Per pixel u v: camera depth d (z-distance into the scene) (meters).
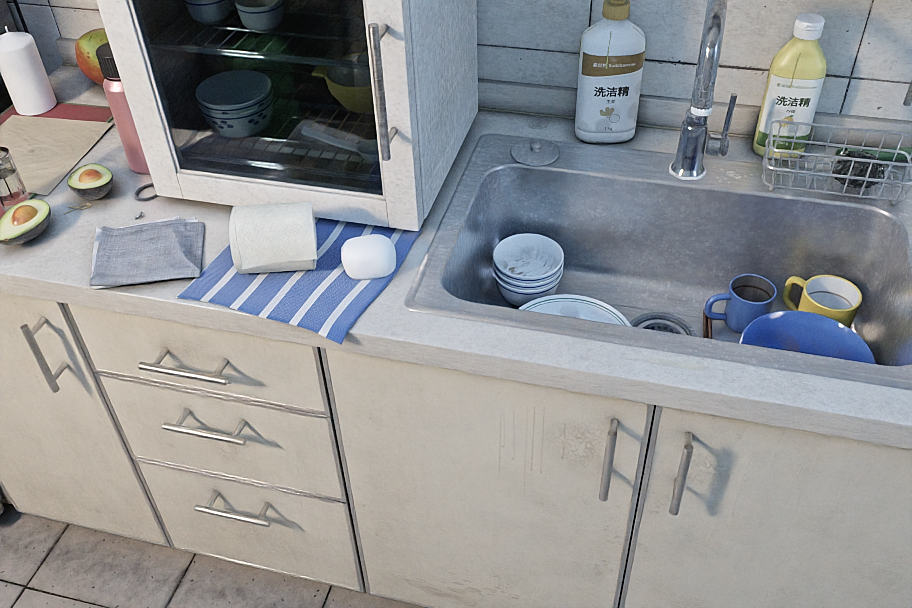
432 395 1.189
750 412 1.027
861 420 0.989
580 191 1.388
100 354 1.331
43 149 1.463
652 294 1.446
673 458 1.145
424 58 1.132
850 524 1.140
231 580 1.752
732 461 1.119
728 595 1.316
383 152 1.110
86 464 1.568
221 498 1.522
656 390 1.043
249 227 1.146
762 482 1.131
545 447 1.199
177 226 1.282
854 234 1.309
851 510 1.122
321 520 1.482
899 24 1.272
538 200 1.419
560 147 1.421
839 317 1.279
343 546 1.521
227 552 1.649
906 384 1.016
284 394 1.275
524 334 1.103
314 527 1.504
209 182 1.282
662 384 1.034
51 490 1.671
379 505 1.405
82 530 1.851
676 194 1.346
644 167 1.370
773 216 1.326
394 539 1.461
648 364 1.057
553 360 1.067
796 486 1.119
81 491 1.641
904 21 1.267
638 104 1.444
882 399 1.004
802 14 1.256
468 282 1.348
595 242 1.440
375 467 1.337
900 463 1.045
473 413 1.192
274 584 1.742
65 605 1.723
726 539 1.228
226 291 1.179
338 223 1.287
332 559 1.561
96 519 1.702
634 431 1.131
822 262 1.353
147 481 1.551
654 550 1.290
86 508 1.682
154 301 1.181
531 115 1.504
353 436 1.299
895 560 1.163
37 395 1.457
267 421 1.332
